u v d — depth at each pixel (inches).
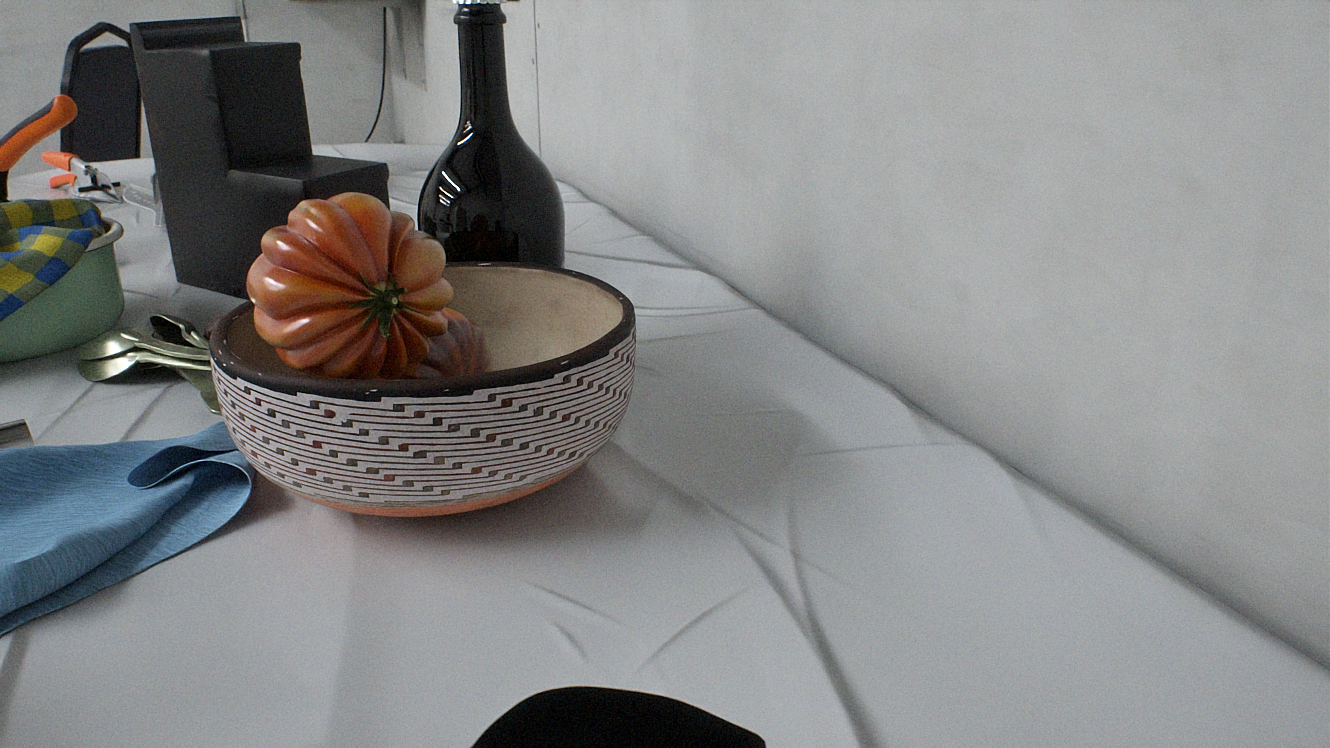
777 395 26.00
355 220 17.26
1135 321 18.45
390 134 125.90
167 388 27.06
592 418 19.46
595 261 38.85
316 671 15.73
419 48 96.33
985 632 16.59
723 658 16.07
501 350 25.31
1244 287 16.19
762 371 27.49
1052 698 15.03
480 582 18.18
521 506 20.86
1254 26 15.39
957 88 22.41
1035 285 20.86
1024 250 21.04
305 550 19.21
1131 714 14.56
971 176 22.36
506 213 25.06
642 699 12.09
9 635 16.52
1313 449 15.38
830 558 18.89
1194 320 17.20
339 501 18.55
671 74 38.13
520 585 18.08
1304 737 13.68
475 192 24.94
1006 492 20.29
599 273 37.55
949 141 22.93
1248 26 15.49
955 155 22.79
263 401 17.91
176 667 15.85
